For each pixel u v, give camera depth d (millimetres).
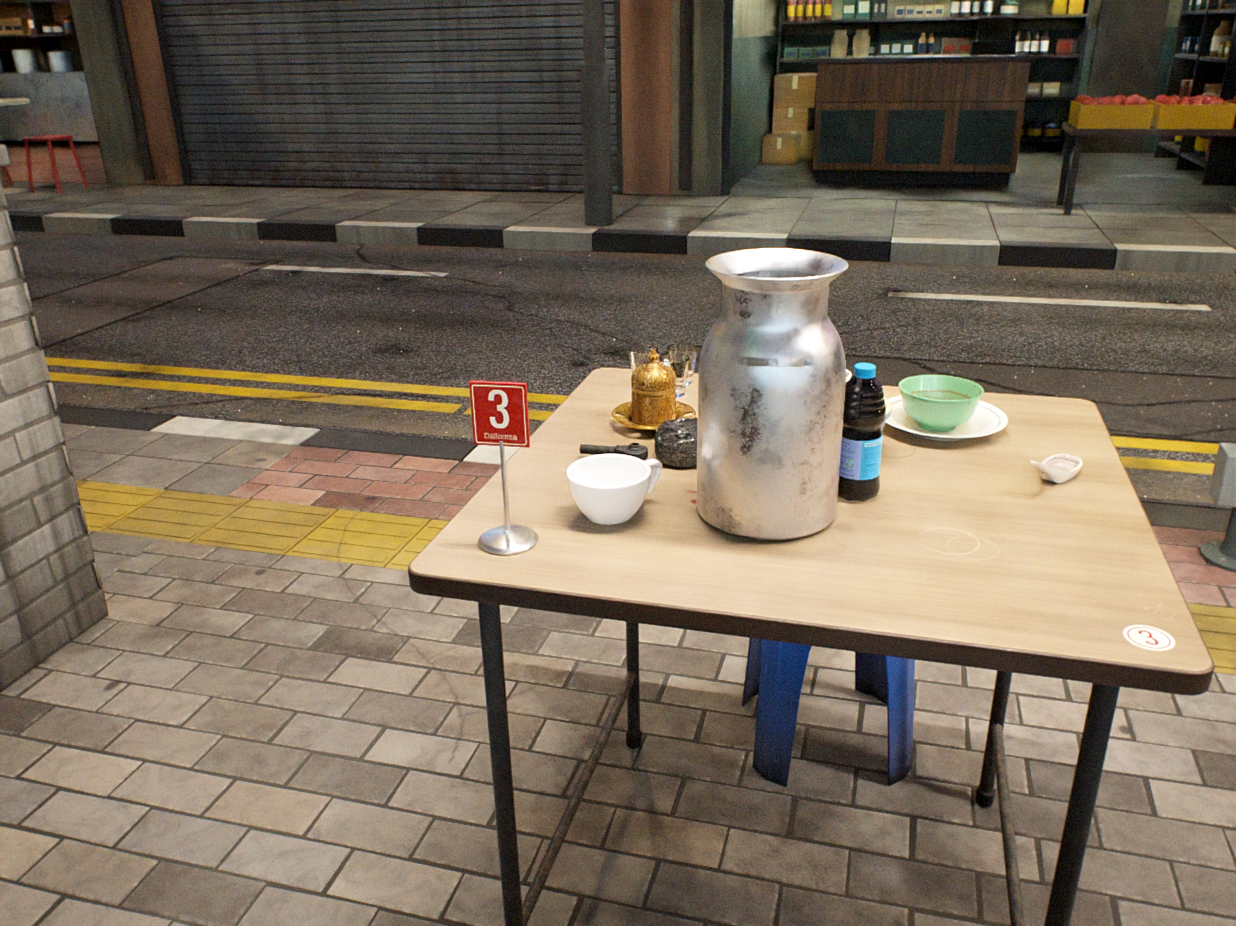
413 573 1099
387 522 2918
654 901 1628
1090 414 1496
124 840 1777
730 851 1721
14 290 2125
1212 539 2717
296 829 1792
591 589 1056
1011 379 3957
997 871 1670
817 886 1648
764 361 1046
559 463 1367
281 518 2952
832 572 1079
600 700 2117
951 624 980
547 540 1160
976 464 1335
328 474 3250
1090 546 1120
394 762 1953
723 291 1100
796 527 1132
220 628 2411
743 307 1071
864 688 2118
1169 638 949
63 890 1674
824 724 2032
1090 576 1060
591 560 1114
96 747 2013
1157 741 1962
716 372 1096
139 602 2528
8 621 2186
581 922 1593
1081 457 1349
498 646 1171
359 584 2588
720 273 1058
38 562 2255
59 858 1739
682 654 2269
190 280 5900
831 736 1997
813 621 990
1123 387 3844
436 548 1148
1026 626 974
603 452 1366
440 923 1599
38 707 2135
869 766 1913
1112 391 3805
